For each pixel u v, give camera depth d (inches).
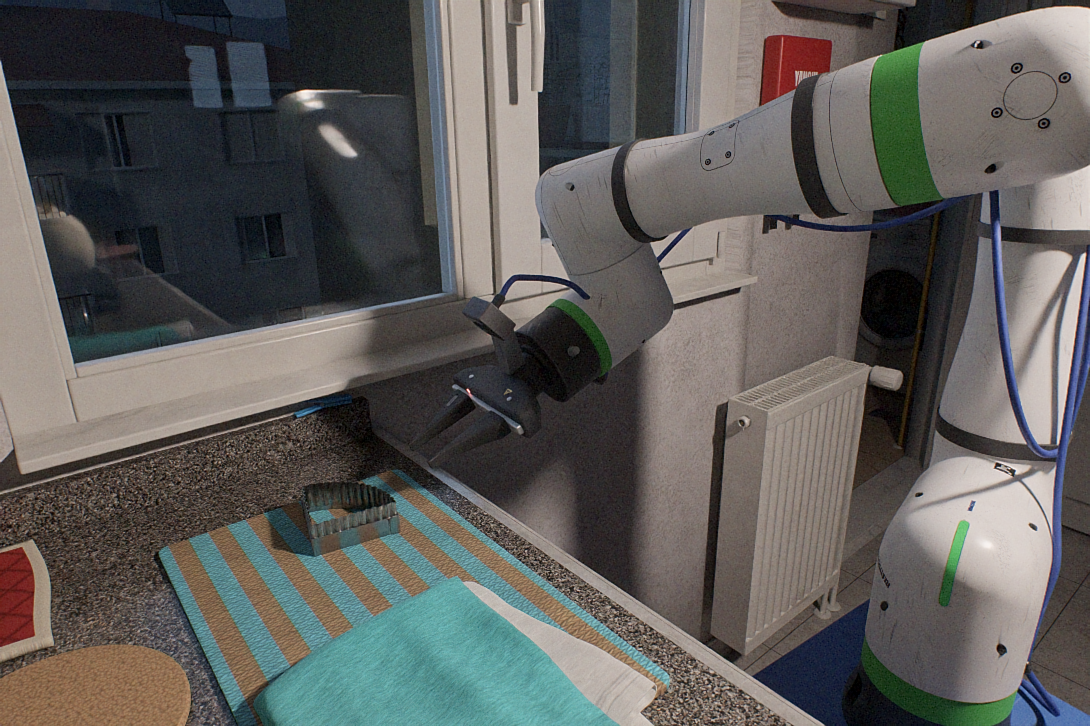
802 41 50.82
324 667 19.34
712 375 56.65
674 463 56.26
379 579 24.91
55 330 28.41
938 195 21.46
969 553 22.45
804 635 71.97
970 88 19.01
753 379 60.77
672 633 22.25
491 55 37.23
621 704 18.63
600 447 49.95
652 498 55.51
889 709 25.50
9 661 21.42
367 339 37.41
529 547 26.95
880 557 25.56
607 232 28.93
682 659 21.18
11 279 26.85
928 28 134.50
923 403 105.32
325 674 19.18
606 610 23.39
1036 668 66.66
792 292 61.40
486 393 30.01
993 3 86.79
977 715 23.88
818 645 31.70
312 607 23.50
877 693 25.97
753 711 19.24
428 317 39.52
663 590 59.86
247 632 22.36
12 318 27.18
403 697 18.75
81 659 21.07
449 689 18.67
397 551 26.53
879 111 20.62
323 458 34.43
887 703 25.55
